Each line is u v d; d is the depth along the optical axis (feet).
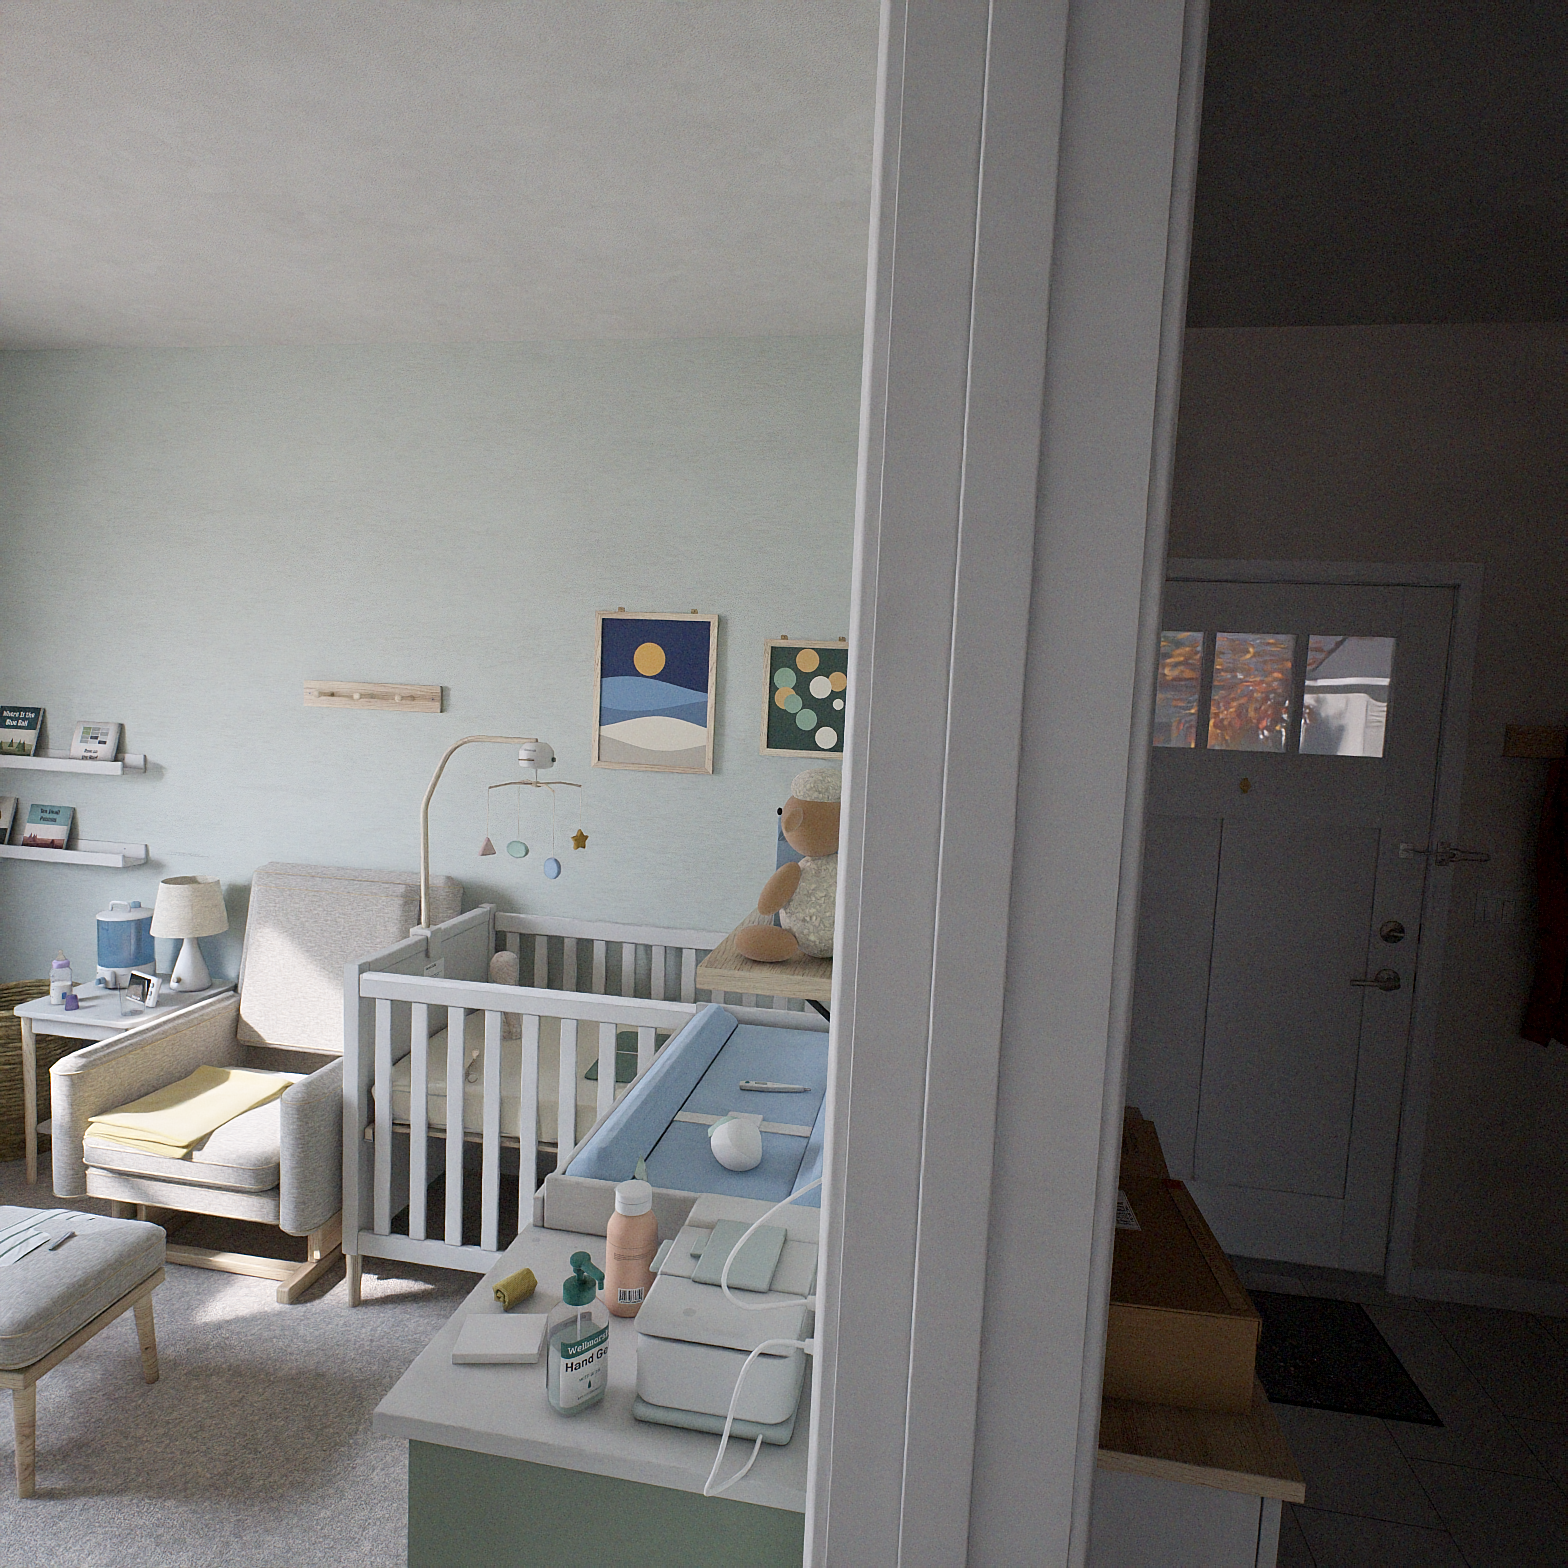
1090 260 1.420
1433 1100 9.179
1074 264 1.425
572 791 10.427
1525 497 8.656
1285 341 8.891
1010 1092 1.536
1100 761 1.473
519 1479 3.301
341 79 5.823
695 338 9.821
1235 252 7.500
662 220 7.398
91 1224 7.278
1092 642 1.462
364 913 10.066
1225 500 9.084
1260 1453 3.236
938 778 1.517
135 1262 7.091
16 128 6.520
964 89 1.432
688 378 9.865
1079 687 1.470
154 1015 9.963
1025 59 1.381
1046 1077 1.524
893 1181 1.580
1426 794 8.983
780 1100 5.638
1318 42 5.127
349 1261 8.393
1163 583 1.500
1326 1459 7.214
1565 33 4.980
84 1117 8.514
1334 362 8.835
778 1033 6.758
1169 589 9.230
